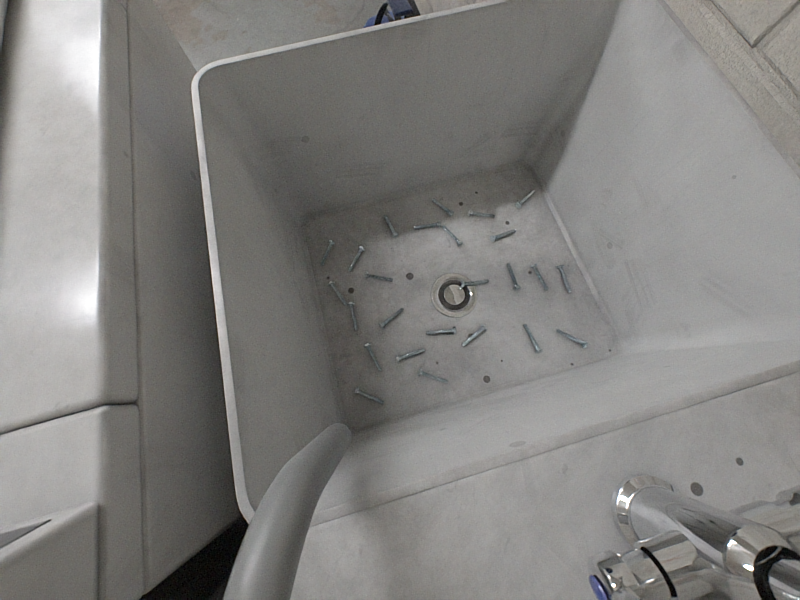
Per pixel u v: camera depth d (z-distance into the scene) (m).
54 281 0.224
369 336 0.575
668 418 0.239
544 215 0.642
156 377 0.248
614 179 0.493
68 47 0.295
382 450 0.355
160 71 0.390
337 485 0.275
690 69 0.362
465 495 0.227
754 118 0.321
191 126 0.435
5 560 0.136
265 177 0.504
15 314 0.217
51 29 0.303
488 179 0.670
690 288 0.423
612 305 0.560
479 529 0.221
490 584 0.211
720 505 0.222
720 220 0.370
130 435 0.211
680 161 0.396
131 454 0.208
